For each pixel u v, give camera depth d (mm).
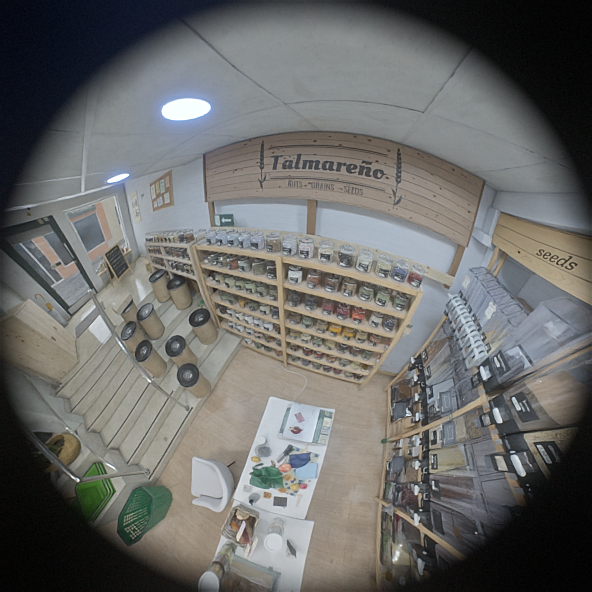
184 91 161
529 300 551
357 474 1200
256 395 2151
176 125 330
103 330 1346
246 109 384
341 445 1588
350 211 1274
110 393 987
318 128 746
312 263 1336
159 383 1663
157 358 1568
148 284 2243
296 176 1123
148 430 1075
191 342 2317
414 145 583
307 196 1210
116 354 1302
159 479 776
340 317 1584
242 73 155
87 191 432
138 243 2946
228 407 1956
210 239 1580
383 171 865
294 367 2526
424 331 1663
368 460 1346
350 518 699
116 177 531
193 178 1463
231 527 371
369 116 404
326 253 1287
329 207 1317
